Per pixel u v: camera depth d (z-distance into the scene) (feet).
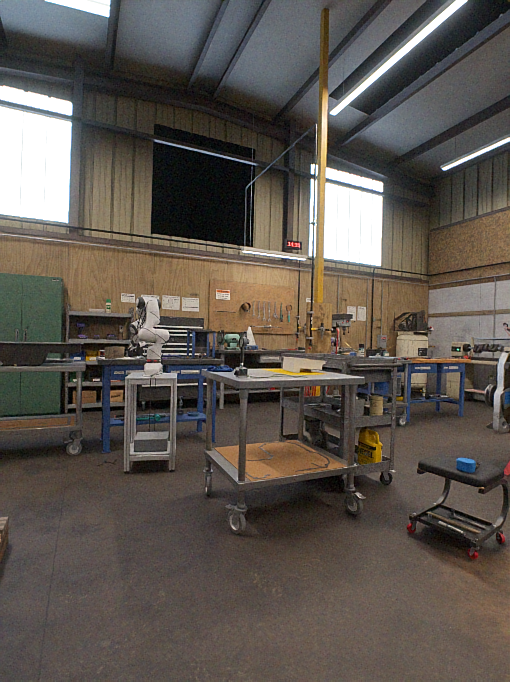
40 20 15.066
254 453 8.116
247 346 19.919
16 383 15.015
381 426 15.320
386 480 8.989
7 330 14.839
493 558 5.936
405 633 4.352
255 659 3.953
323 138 14.719
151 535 6.437
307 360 8.146
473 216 24.535
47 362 11.419
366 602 4.884
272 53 17.283
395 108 20.197
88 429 13.565
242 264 20.781
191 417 12.856
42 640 4.095
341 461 7.751
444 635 4.323
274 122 21.500
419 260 27.449
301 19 15.308
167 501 7.807
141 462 10.188
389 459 9.007
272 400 21.226
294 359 8.030
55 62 17.205
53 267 16.858
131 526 6.721
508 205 22.518
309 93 19.748
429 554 6.040
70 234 17.117
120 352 11.664
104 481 8.770
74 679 3.632
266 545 6.226
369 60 17.093
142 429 13.813
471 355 23.251
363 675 3.777
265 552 6.017
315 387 14.607
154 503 7.693
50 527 6.575
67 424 10.596
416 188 26.430
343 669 3.847
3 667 3.722
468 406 20.727
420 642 4.217
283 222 22.528
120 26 15.668
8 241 16.089
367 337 24.679
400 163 24.527
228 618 4.546
